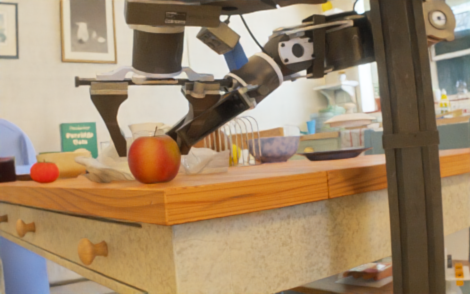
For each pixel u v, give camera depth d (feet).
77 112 9.571
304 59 2.112
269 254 1.866
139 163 1.823
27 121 8.965
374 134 4.944
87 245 2.024
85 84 1.725
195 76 1.837
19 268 6.611
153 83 1.733
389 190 1.782
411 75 1.747
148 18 1.472
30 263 6.782
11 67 8.840
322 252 2.039
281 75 2.066
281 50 2.066
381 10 1.815
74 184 2.464
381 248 2.281
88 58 9.725
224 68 11.803
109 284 2.103
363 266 3.915
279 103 12.779
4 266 6.466
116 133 1.811
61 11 9.416
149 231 1.731
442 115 9.054
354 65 2.119
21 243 3.448
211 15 1.522
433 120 1.716
